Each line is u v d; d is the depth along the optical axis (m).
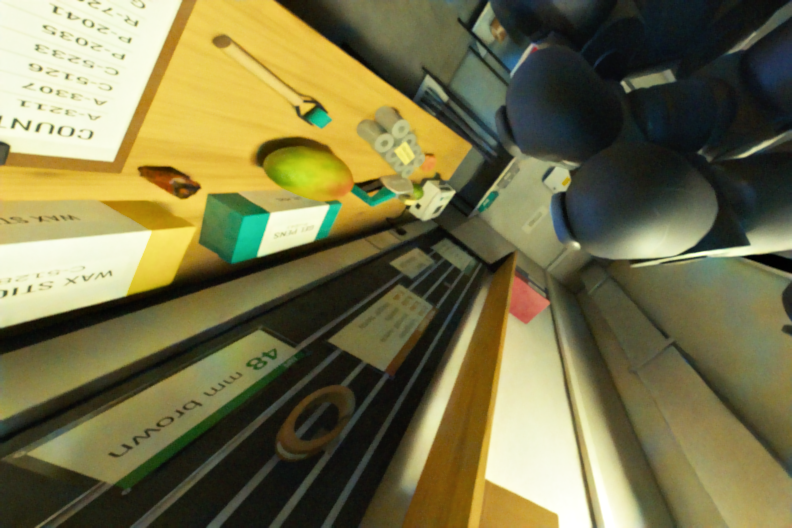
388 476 0.428
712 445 0.789
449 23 1.485
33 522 0.214
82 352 0.283
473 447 0.364
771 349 0.978
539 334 1.292
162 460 0.276
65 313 0.310
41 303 0.239
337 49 0.362
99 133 0.231
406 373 0.563
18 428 0.243
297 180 0.381
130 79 0.224
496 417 0.686
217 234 0.381
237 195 0.382
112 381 0.296
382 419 0.458
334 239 0.745
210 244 0.390
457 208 1.909
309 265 0.581
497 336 0.625
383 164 0.681
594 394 1.200
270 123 0.356
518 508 0.328
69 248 0.229
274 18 0.280
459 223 1.805
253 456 0.323
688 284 1.529
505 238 2.440
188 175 0.317
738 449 0.736
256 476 0.319
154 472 0.268
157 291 0.391
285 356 0.429
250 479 0.307
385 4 1.081
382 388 0.501
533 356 1.078
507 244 2.329
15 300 0.223
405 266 0.876
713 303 1.310
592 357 1.574
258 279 0.478
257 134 0.352
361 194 0.611
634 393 1.327
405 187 0.760
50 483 0.230
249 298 0.442
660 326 1.486
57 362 0.267
